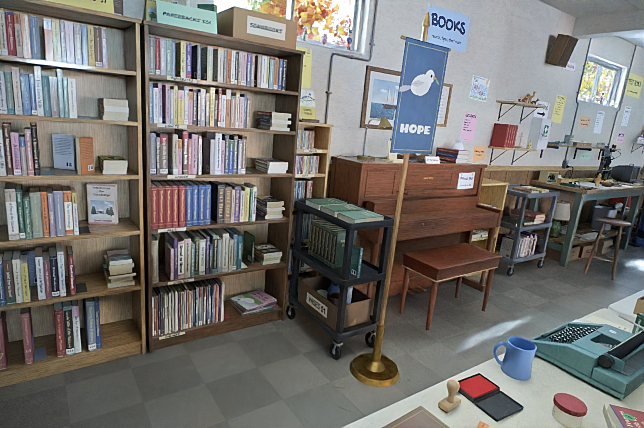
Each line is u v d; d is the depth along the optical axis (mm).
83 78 2091
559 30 4436
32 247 2148
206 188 2331
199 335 2535
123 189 2330
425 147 2087
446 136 3814
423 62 1924
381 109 3271
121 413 1890
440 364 2511
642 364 1197
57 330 2072
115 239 2373
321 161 2923
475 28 3673
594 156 5693
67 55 1812
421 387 2275
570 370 1219
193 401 2008
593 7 4134
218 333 2610
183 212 2284
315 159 2819
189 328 2488
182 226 2300
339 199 2842
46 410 1867
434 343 2746
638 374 1150
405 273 3045
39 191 1906
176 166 2206
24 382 2031
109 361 2251
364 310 2565
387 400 2144
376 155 3375
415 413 959
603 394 1146
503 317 3225
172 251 2307
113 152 2254
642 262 5080
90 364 2201
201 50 2221
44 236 1940
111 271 2175
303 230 2913
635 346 1246
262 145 2756
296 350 2518
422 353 2613
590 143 5077
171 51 2047
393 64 3238
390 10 3091
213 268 2479
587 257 5077
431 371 2431
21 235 1880
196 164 2267
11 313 2169
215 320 2576
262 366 2331
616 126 5856
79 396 1971
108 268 2166
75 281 2075
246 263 2700
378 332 2309
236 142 2366
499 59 3975
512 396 1101
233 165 2392
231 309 2768
